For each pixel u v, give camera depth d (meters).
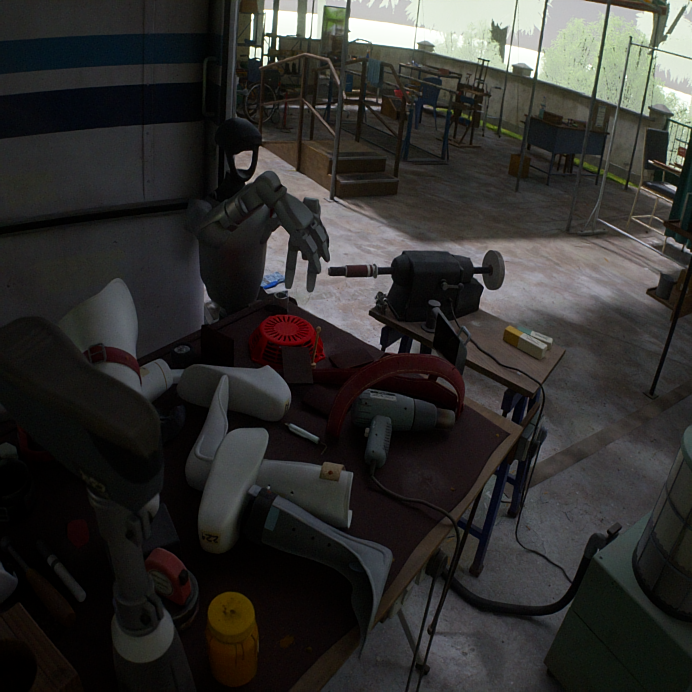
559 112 10.143
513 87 11.061
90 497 0.417
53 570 0.811
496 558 2.113
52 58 1.456
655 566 1.331
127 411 0.390
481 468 1.171
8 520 0.857
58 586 0.798
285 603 0.850
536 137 7.657
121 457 0.375
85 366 0.434
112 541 0.434
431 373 1.201
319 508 0.950
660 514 1.340
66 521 0.910
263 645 0.782
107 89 1.584
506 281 4.449
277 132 8.213
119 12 1.507
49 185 1.601
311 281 1.417
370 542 0.913
